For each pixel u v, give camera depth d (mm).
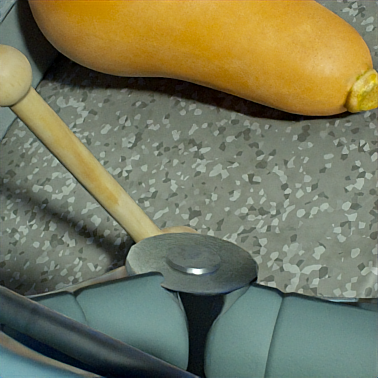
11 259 298
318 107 256
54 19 275
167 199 282
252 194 269
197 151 287
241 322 100
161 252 107
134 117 308
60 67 339
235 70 260
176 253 106
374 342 97
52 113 187
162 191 285
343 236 248
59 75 336
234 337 100
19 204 310
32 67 330
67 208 299
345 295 239
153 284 100
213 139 287
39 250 294
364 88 251
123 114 311
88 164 199
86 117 318
